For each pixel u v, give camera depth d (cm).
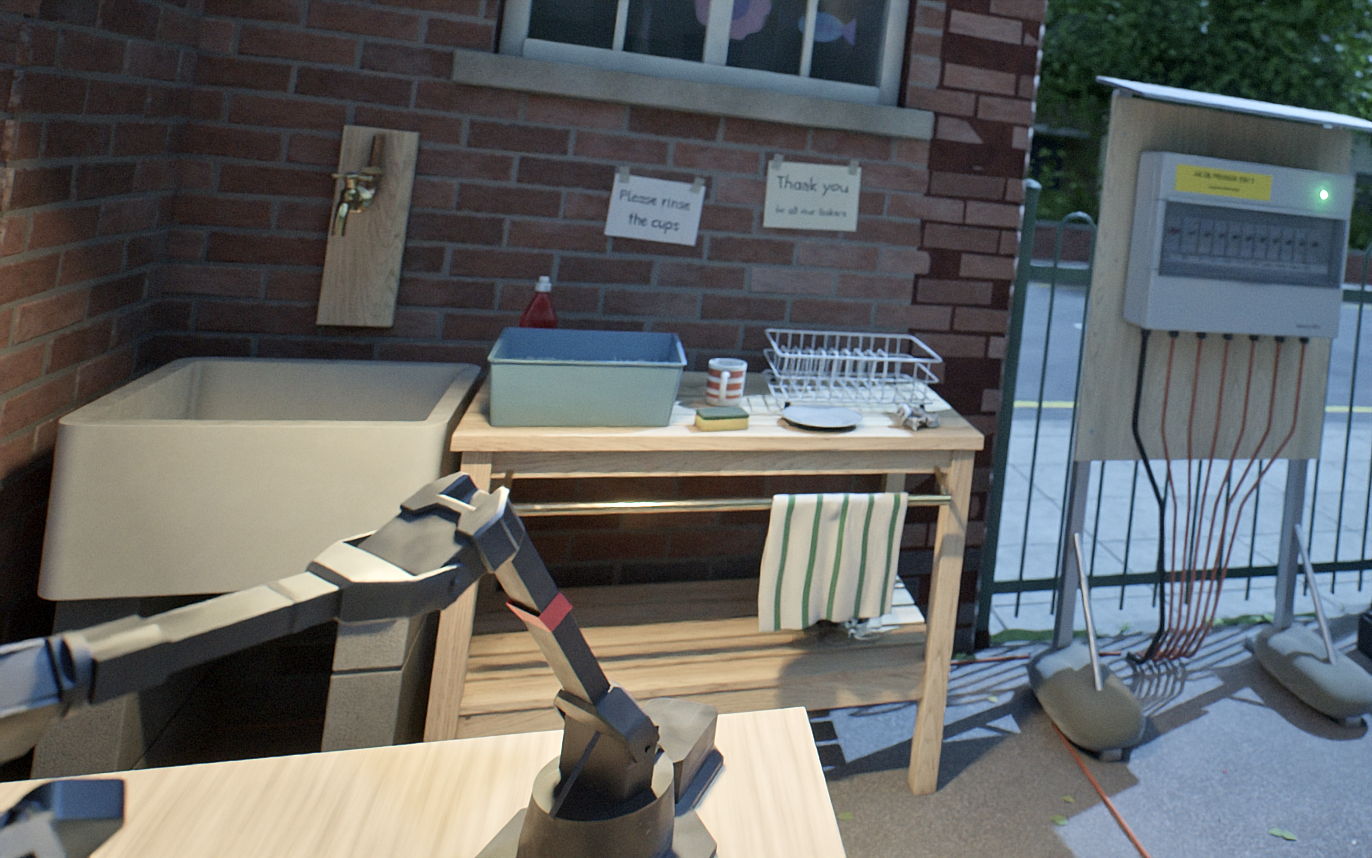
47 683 54.3
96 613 157.9
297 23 212.4
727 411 196.9
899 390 235.1
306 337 213.4
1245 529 400.2
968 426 218.7
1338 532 326.6
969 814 204.5
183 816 91.7
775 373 216.3
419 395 209.6
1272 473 487.3
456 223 224.0
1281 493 455.8
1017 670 266.1
